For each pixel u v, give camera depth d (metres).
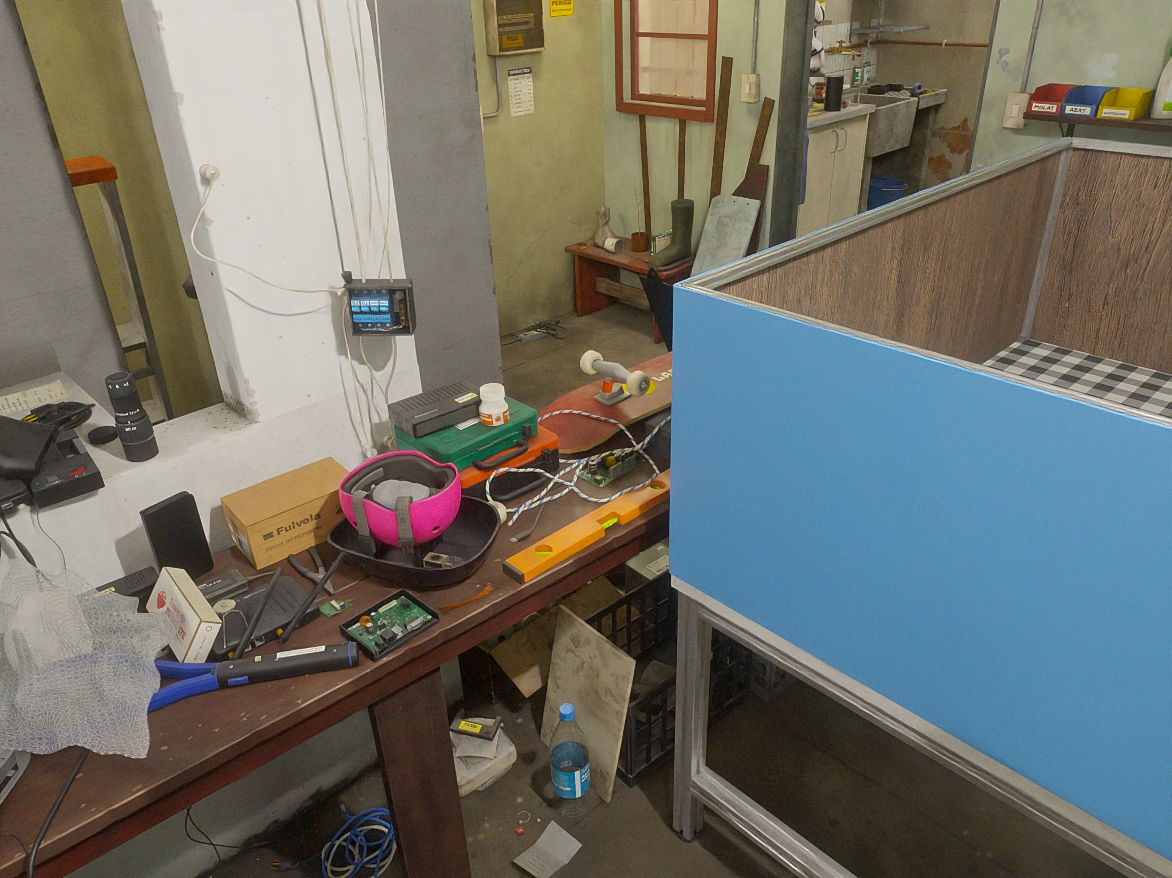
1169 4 2.732
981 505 1.099
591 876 1.897
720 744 2.201
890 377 1.129
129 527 1.544
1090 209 2.280
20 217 1.758
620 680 1.956
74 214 1.823
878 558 1.249
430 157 2.370
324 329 1.684
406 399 1.750
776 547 1.392
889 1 6.073
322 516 1.609
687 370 1.397
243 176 1.481
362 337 1.678
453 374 2.677
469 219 2.528
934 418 1.104
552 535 1.582
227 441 1.620
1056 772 1.157
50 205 1.788
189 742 1.215
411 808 1.572
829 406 1.217
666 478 1.740
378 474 1.587
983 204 2.040
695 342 1.362
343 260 1.663
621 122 4.554
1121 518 0.977
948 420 1.090
